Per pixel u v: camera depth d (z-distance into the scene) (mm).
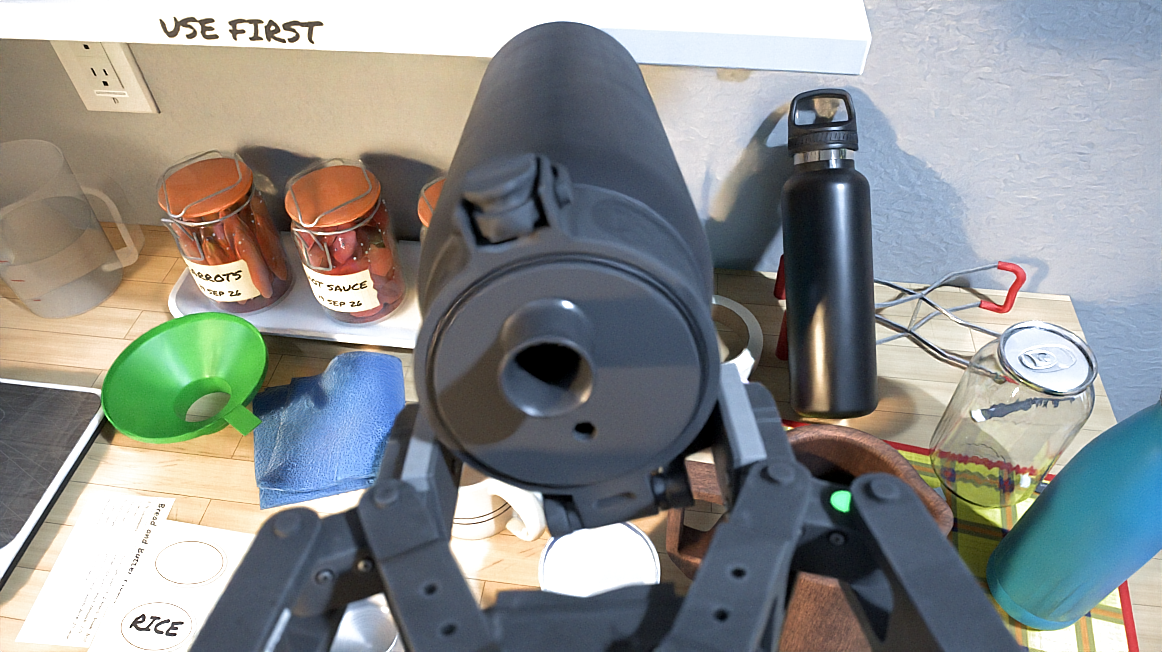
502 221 140
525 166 143
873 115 674
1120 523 449
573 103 206
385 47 359
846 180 629
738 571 129
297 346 773
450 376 156
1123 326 814
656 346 153
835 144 632
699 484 464
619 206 164
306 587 151
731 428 168
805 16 336
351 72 714
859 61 332
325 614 156
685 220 175
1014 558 540
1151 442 423
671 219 170
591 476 170
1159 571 595
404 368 751
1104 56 606
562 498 182
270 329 759
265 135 782
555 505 182
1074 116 647
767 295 802
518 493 549
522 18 341
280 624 134
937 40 616
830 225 630
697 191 761
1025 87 635
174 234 703
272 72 725
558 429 162
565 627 128
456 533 598
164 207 703
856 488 149
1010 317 773
